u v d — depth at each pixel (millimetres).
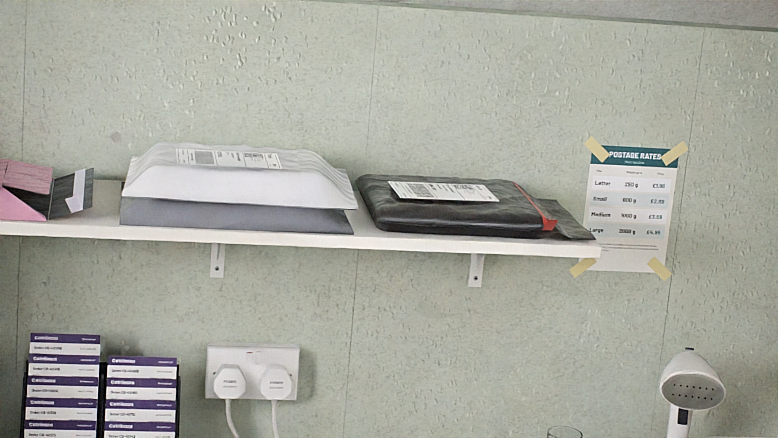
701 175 2565
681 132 2541
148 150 2349
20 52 2346
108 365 2397
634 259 2584
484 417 2614
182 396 2523
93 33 2355
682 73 2516
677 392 2456
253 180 2211
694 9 2522
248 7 2381
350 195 2270
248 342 2517
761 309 2643
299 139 2446
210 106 2411
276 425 2518
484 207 2286
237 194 2198
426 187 2353
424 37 2435
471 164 2499
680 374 2450
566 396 2628
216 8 2374
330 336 2536
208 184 2200
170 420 2388
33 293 2442
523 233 2265
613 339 2615
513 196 2353
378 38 2425
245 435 2557
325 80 2428
